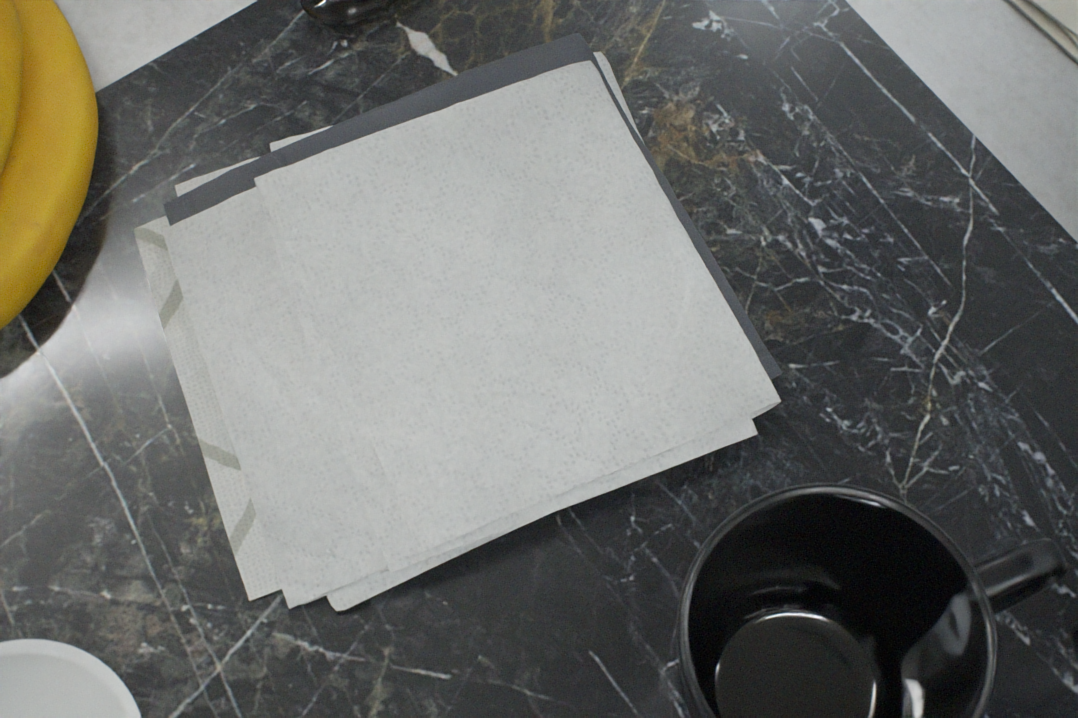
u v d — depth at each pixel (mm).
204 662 539
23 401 572
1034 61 643
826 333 592
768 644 534
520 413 558
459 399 559
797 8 647
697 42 639
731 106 628
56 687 517
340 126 597
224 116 619
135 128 616
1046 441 579
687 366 566
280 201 581
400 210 586
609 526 561
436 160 590
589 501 565
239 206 588
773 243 606
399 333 568
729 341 568
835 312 596
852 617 532
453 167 591
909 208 614
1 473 562
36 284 575
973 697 462
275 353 571
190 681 536
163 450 567
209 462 564
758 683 529
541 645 545
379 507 548
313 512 551
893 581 504
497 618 548
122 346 581
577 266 581
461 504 547
